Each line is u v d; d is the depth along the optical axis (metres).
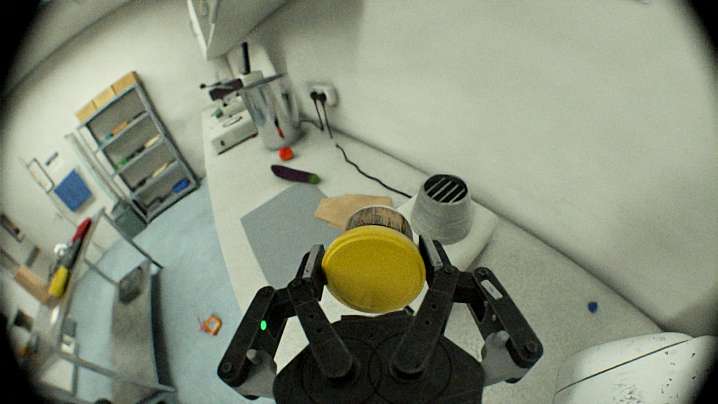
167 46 1.656
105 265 1.785
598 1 0.115
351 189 0.644
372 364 0.070
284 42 0.871
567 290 0.321
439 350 0.072
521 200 0.428
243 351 0.075
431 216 0.279
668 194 0.144
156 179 2.141
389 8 0.397
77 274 0.569
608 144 0.218
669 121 0.111
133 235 2.102
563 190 0.330
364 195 0.600
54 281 0.440
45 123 0.789
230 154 1.008
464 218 0.276
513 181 0.423
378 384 0.062
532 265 0.382
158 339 1.117
